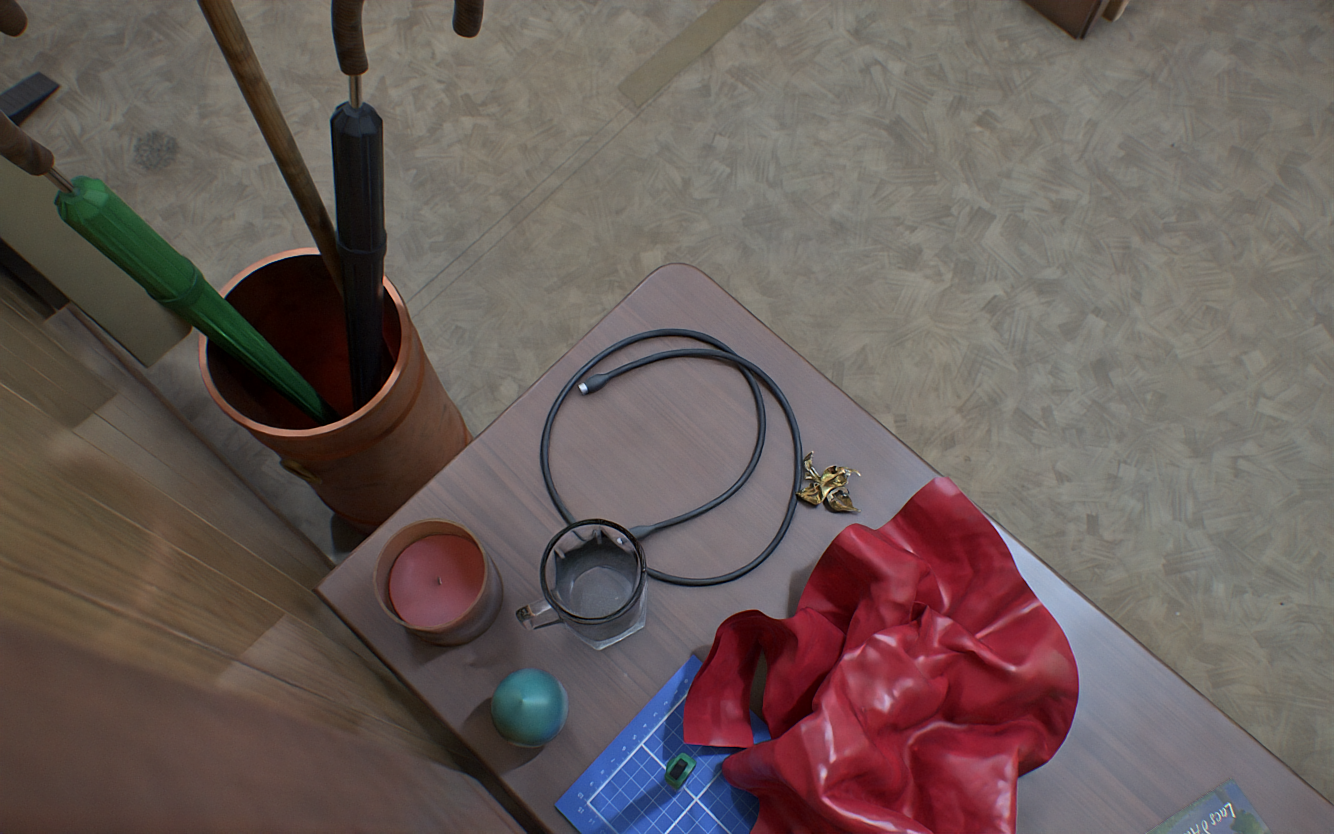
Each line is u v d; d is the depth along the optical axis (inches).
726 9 77.22
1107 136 74.38
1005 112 74.94
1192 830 31.59
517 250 71.95
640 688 32.71
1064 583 33.65
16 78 75.50
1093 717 32.51
